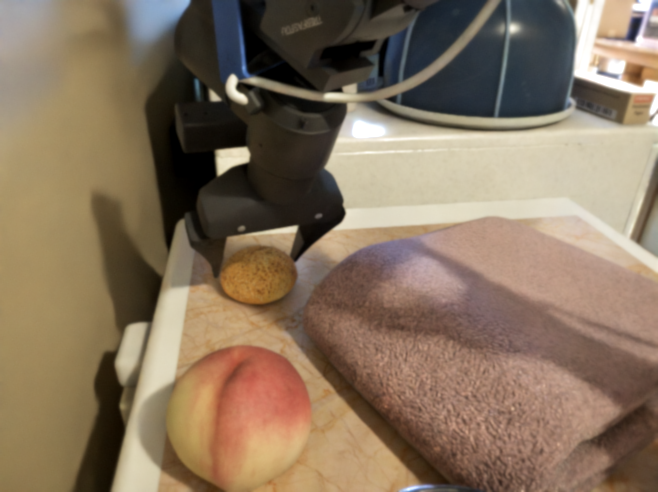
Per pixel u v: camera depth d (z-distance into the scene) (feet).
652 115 13.342
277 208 1.197
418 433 0.953
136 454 1.017
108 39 2.091
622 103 2.536
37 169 1.313
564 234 1.908
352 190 2.403
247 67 0.981
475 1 2.260
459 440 0.887
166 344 1.317
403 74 2.519
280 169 1.036
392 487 0.956
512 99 2.341
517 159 2.466
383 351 1.077
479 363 0.958
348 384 1.194
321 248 1.783
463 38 0.811
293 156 1.000
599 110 2.696
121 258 2.071
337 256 1.734
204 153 3.833
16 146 1.203
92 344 1.649
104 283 1.820
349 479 0.969
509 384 0.903
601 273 1.296
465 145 2.384
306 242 1.487
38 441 1.217
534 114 2.411
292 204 1.205
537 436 0.823
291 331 1.367
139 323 1.526
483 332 1.009
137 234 2.380
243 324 1.391
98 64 1.924
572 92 2.891
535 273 1.311
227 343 1.319
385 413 1.030
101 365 1.727
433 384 0.975
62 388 1.382
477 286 1.191
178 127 1.214
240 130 1.216
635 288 1.234
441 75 2.364
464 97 2.359
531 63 2.287
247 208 1.155
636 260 1.740
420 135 2.339
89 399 1.588
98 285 1.751
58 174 1.454
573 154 2.504
